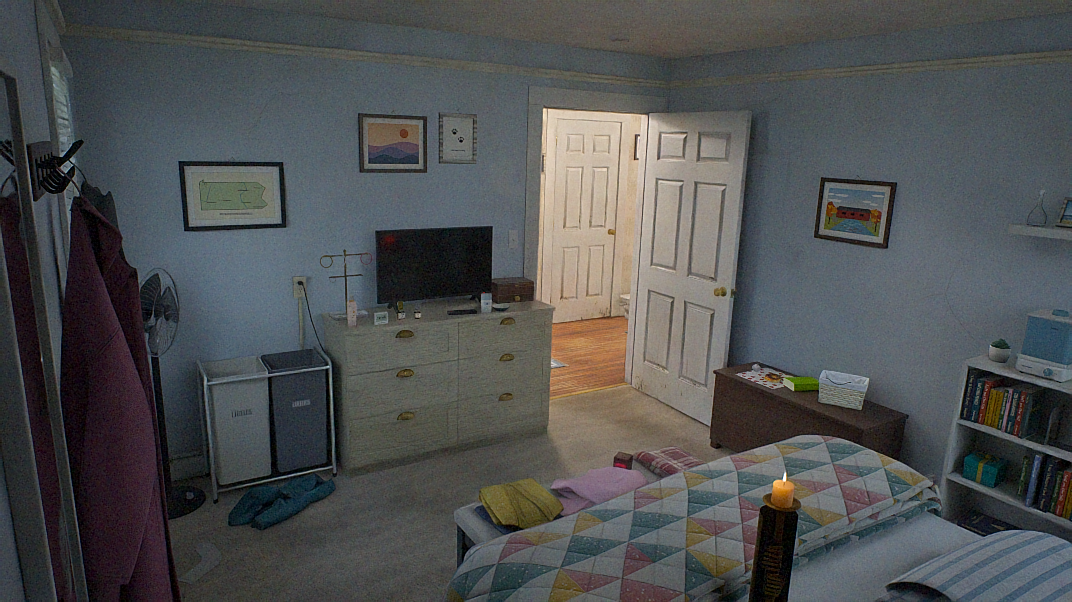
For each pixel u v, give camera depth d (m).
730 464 2.401
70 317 1.307
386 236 3.803
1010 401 2.930
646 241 4.938
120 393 1.338
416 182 4.000
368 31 3.675
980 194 3.174
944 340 3.379
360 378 3.595
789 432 3.716
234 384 3.359
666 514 2.050
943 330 3.379
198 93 3.315
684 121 4.488
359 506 3.431
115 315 1.337
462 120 4.060
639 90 4.708
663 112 4.843
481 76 4.073
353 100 3.711
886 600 1.790
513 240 4.411
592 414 4.701
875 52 3.538
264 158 3.536
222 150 3.424
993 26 3.057
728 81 4.352
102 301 1.309
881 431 3.428
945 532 2.192
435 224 4.119
